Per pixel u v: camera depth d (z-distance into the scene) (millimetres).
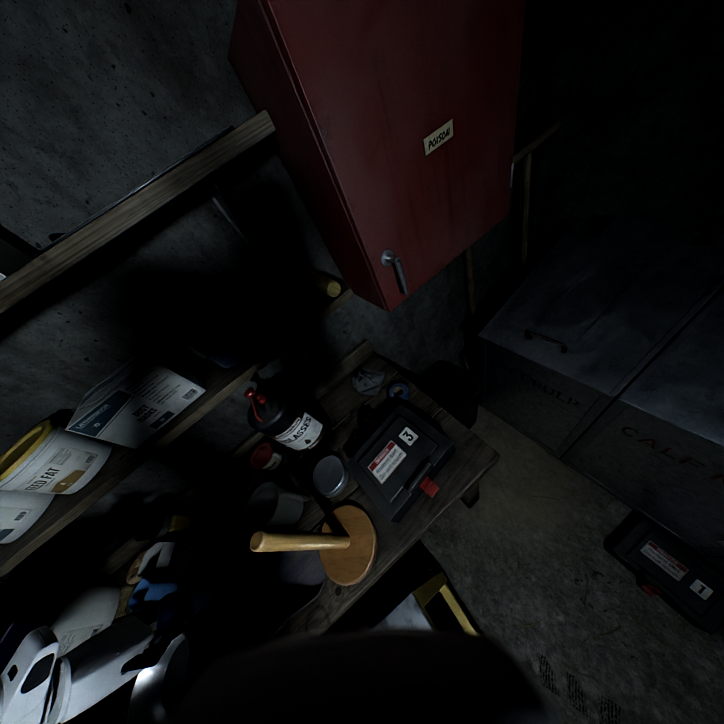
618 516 981
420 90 396
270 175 527
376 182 435
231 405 779
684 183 697
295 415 657
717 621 720
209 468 868
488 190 591
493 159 550
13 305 284
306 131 372
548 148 881
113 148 398
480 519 1160
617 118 713
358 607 1149
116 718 559
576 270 811
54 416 543
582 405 771
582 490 1073
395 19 333
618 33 621
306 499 716
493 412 1360
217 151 307
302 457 818
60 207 400
